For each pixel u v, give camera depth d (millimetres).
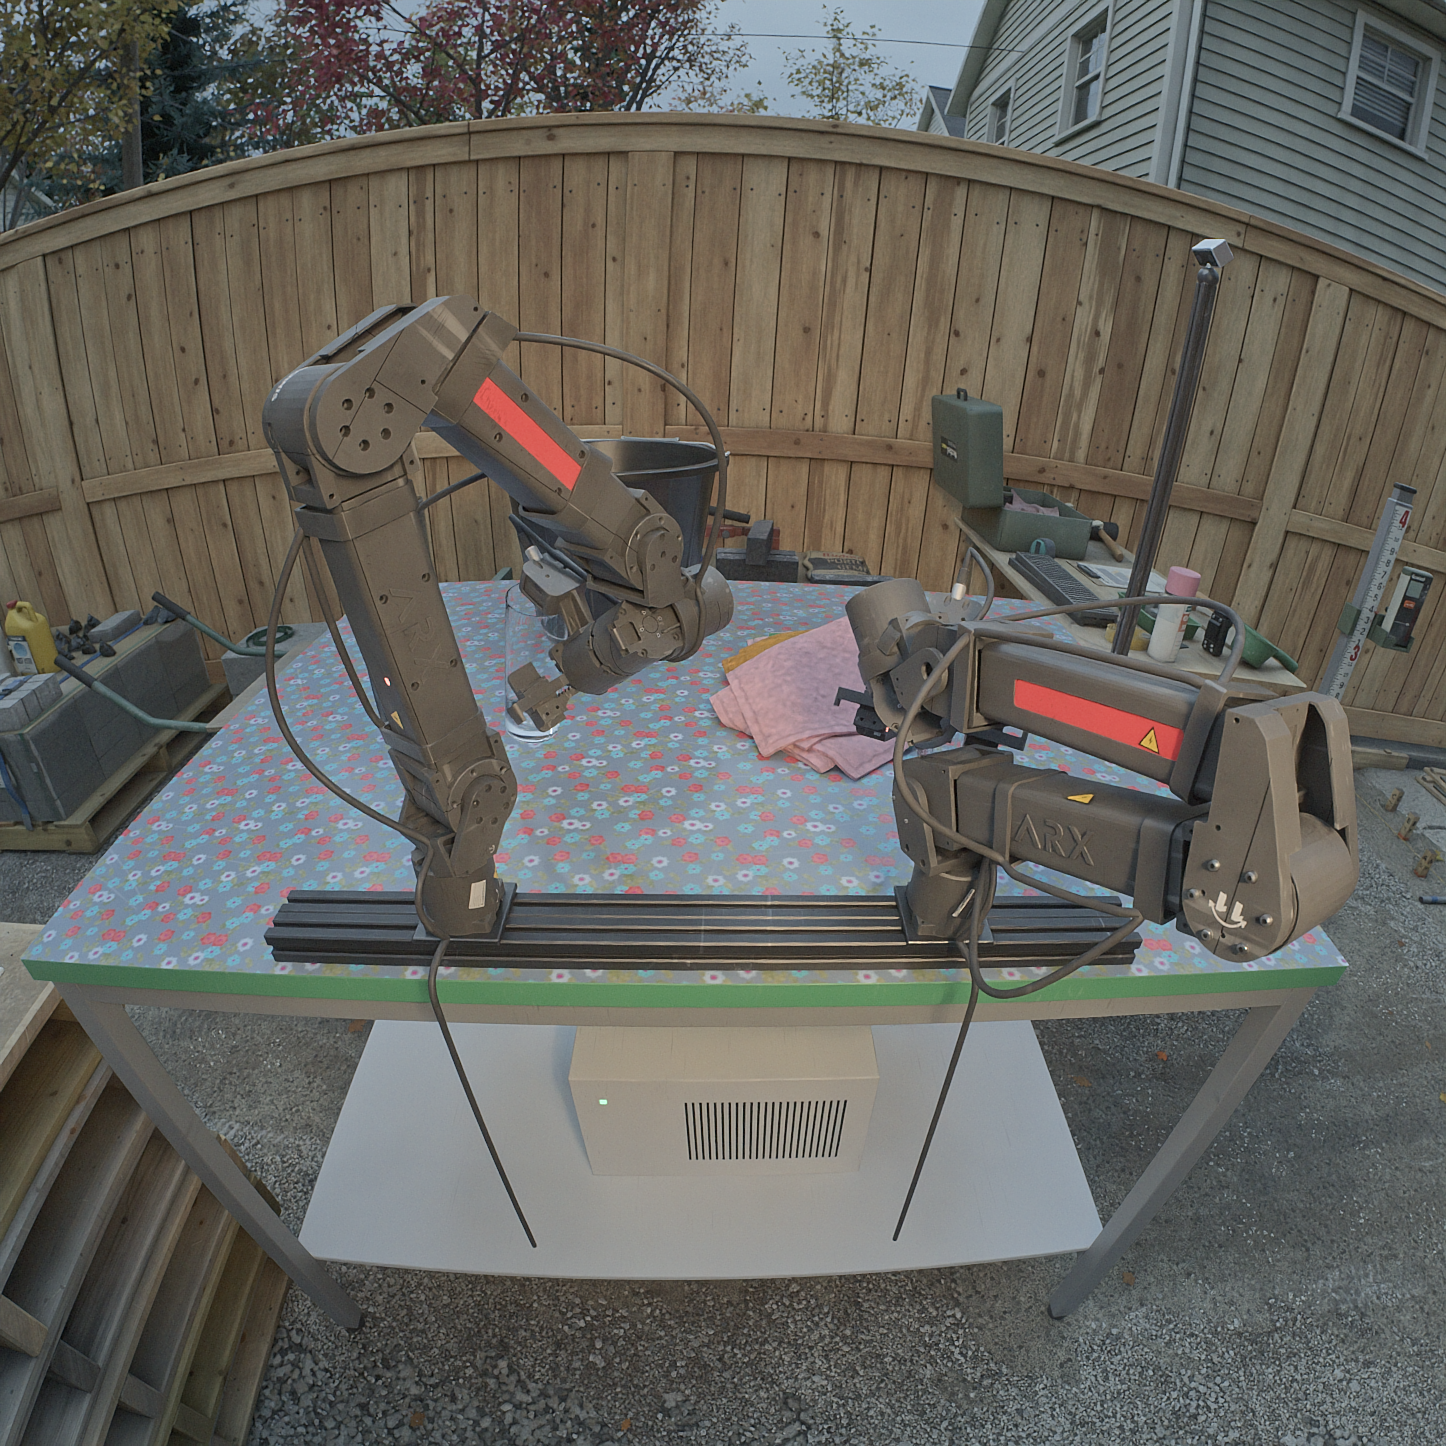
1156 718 369
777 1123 1086
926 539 2690
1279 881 313
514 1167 1131
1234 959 344
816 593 1352
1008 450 2498
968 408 1954
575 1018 620
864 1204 1147
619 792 791
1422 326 2150
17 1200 554
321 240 1800
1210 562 2784
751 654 1004
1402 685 3171
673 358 2229
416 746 465
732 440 2405
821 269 2087
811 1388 1109
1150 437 2474
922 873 585
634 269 2021
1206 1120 834
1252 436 2466
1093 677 399
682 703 962
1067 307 2186
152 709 2243
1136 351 2280
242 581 2477
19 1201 557
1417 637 3013
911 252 2064
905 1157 1220
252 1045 1487
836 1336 1183
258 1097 1388
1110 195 1931
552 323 2110
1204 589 2855
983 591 2530
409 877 657
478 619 1161
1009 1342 1187
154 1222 790
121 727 2083
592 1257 1033
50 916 1685
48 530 2163
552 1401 1045
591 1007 614
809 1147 1133
